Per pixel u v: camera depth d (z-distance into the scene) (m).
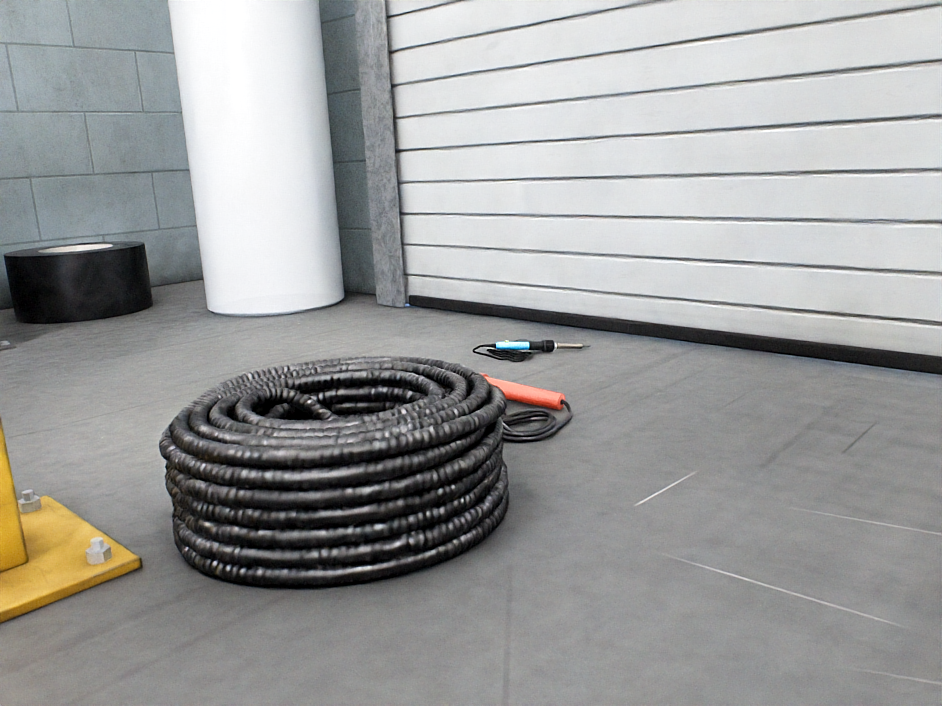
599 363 1.542
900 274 1.366
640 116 1.638
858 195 1.384
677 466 1.025
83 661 0.674
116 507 0.983
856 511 0.877
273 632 0.702
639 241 1.700
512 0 1.796
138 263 2.376
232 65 2.045
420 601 0.740
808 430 1.129
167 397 1.455
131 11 2.703
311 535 0.755
